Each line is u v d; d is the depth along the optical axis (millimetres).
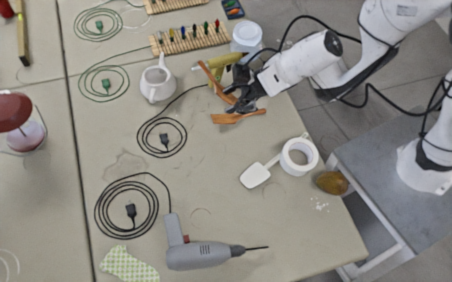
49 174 1205
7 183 1187
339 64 968
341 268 1596
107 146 1262
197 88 1395
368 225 1577
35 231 1111
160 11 1582
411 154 1145
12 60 1447
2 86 1382
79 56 1464
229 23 1575
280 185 1202
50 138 1273
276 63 945
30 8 1597
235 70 964
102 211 1140
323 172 1229
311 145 1216
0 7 1512
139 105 1351
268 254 1090
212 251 1023
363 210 1610
